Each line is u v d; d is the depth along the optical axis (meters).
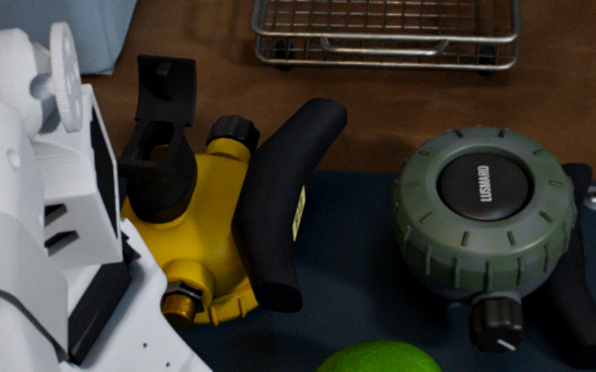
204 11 0.672
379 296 0.538
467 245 0.475
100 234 0.295
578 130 0.598
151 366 0.337
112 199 0.306
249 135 0.549
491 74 0.624
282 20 0.663
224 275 0.506
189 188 0.507
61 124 0.276
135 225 0.516
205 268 0.501
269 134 0.609
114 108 0.628
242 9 0.671
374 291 0.540
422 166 0.500
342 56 0.612
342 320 0.532
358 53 0.578
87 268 0.314
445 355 0.517
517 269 0.476
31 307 0.224
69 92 0.257
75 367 0.322
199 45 0.654
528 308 0.529
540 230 0.477
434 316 0.530
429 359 0.462
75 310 0.316
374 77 0.630
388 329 0.527
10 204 0.229
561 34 0.642
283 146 0.511
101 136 0.299
